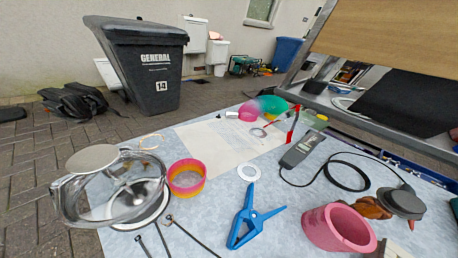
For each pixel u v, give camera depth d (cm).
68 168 11.7
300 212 26.3
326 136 47.9
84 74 183.5
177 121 157.3
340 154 41.1
